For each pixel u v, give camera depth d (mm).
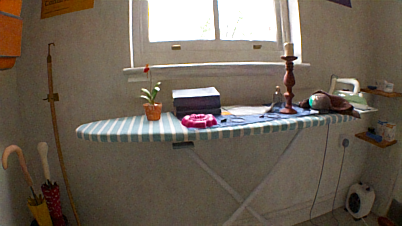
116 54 1017
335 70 1223
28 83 960
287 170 1295
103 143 1088
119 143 1101
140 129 769
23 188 900
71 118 1037
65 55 972
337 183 1416
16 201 803
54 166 1065
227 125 758
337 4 1142
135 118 938
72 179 1096
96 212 1155
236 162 1223
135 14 1093
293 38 1214
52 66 970
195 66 1048
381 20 1117
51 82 963
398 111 1088
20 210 817
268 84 1165
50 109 1008
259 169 1257
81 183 1108
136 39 1121
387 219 1024
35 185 1036
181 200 1217
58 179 1082
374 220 1157
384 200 1154
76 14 941
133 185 1156
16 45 650
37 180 1062
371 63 1273
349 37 1200
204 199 1239
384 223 1019
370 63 1271
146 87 1070
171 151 1151
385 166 1206
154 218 1216
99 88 1034
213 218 1278
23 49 919
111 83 1039
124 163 1125
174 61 1175
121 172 1131
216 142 1180
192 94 909
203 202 1242
